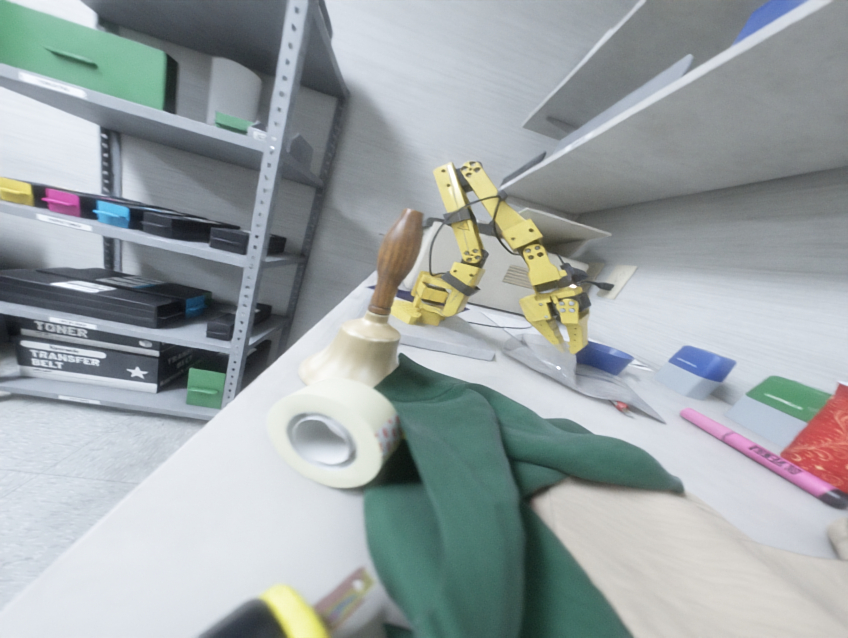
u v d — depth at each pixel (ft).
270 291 4.293
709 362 1.306
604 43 1.943
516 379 1.008
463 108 3.471
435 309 1.236
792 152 1.313
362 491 0.410
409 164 3.691
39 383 3.242
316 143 3.534
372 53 3.205
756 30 0.955
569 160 1.985
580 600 0.277
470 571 0.220
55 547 2.123
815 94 0.988
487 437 0.432
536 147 3.694
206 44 2.901
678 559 0.397
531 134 3.629
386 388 0.652
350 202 3.840
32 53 2.176
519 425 0.608
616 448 0.500
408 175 3.744
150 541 0.291
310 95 3.331
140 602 0.247
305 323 4.547
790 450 0.863
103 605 0.240
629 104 1.501
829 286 1.261
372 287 2.090
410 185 3.795
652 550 0.406
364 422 0.347
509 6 3.107
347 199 3.822
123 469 2.809
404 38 3.168
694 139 1.402
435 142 3.604
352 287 4.342
